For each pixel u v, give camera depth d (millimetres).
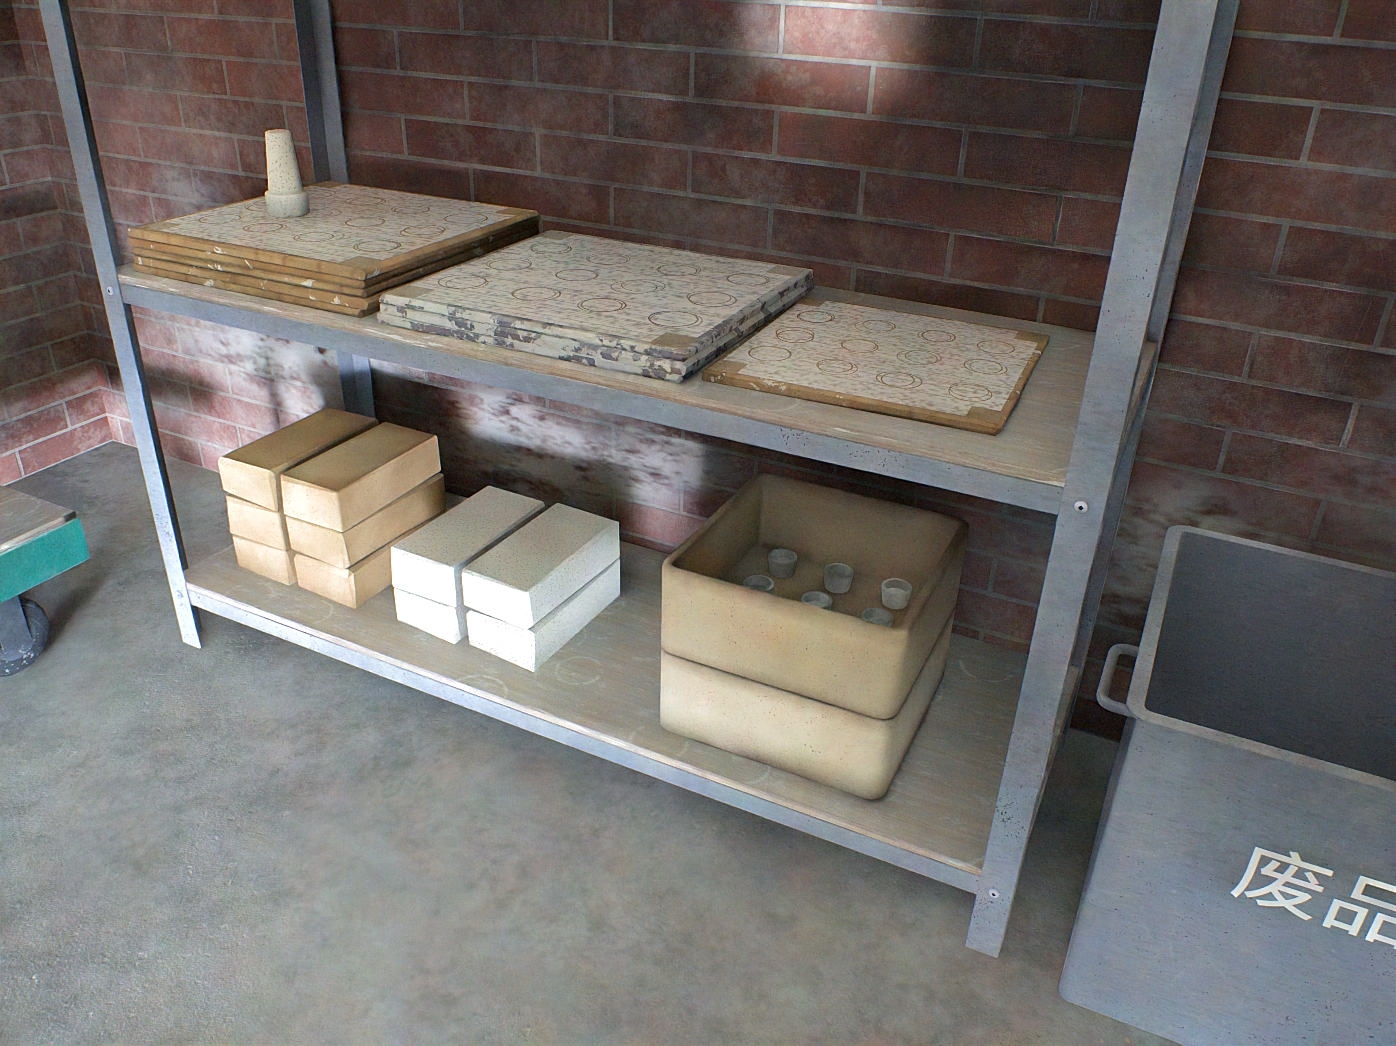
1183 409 1334
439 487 1712
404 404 1925
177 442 2269
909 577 1456
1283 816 967
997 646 1565
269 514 1593
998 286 1373
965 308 1404
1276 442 1300
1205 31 768
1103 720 1564
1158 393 1339
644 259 1413
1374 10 1082
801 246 1469
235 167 1871
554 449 1811
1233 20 1097
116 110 1944
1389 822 925
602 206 1580
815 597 1384
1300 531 1331
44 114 2035
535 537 1542
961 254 1377
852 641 1187
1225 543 1285
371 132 1710
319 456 1604
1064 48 1226
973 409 1056
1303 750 1348
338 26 1654
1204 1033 1108
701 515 1734
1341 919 984
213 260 1352
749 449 1642
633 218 1566
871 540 1459
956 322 1297
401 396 1920
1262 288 1237
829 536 1486
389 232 1406
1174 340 1305
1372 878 953
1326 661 1288
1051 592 1006
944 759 1344
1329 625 1269
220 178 1898
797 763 1297
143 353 2197
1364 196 1154
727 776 1306
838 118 1374
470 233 1417
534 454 1838
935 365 1162
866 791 1268
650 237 1566
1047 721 1066
